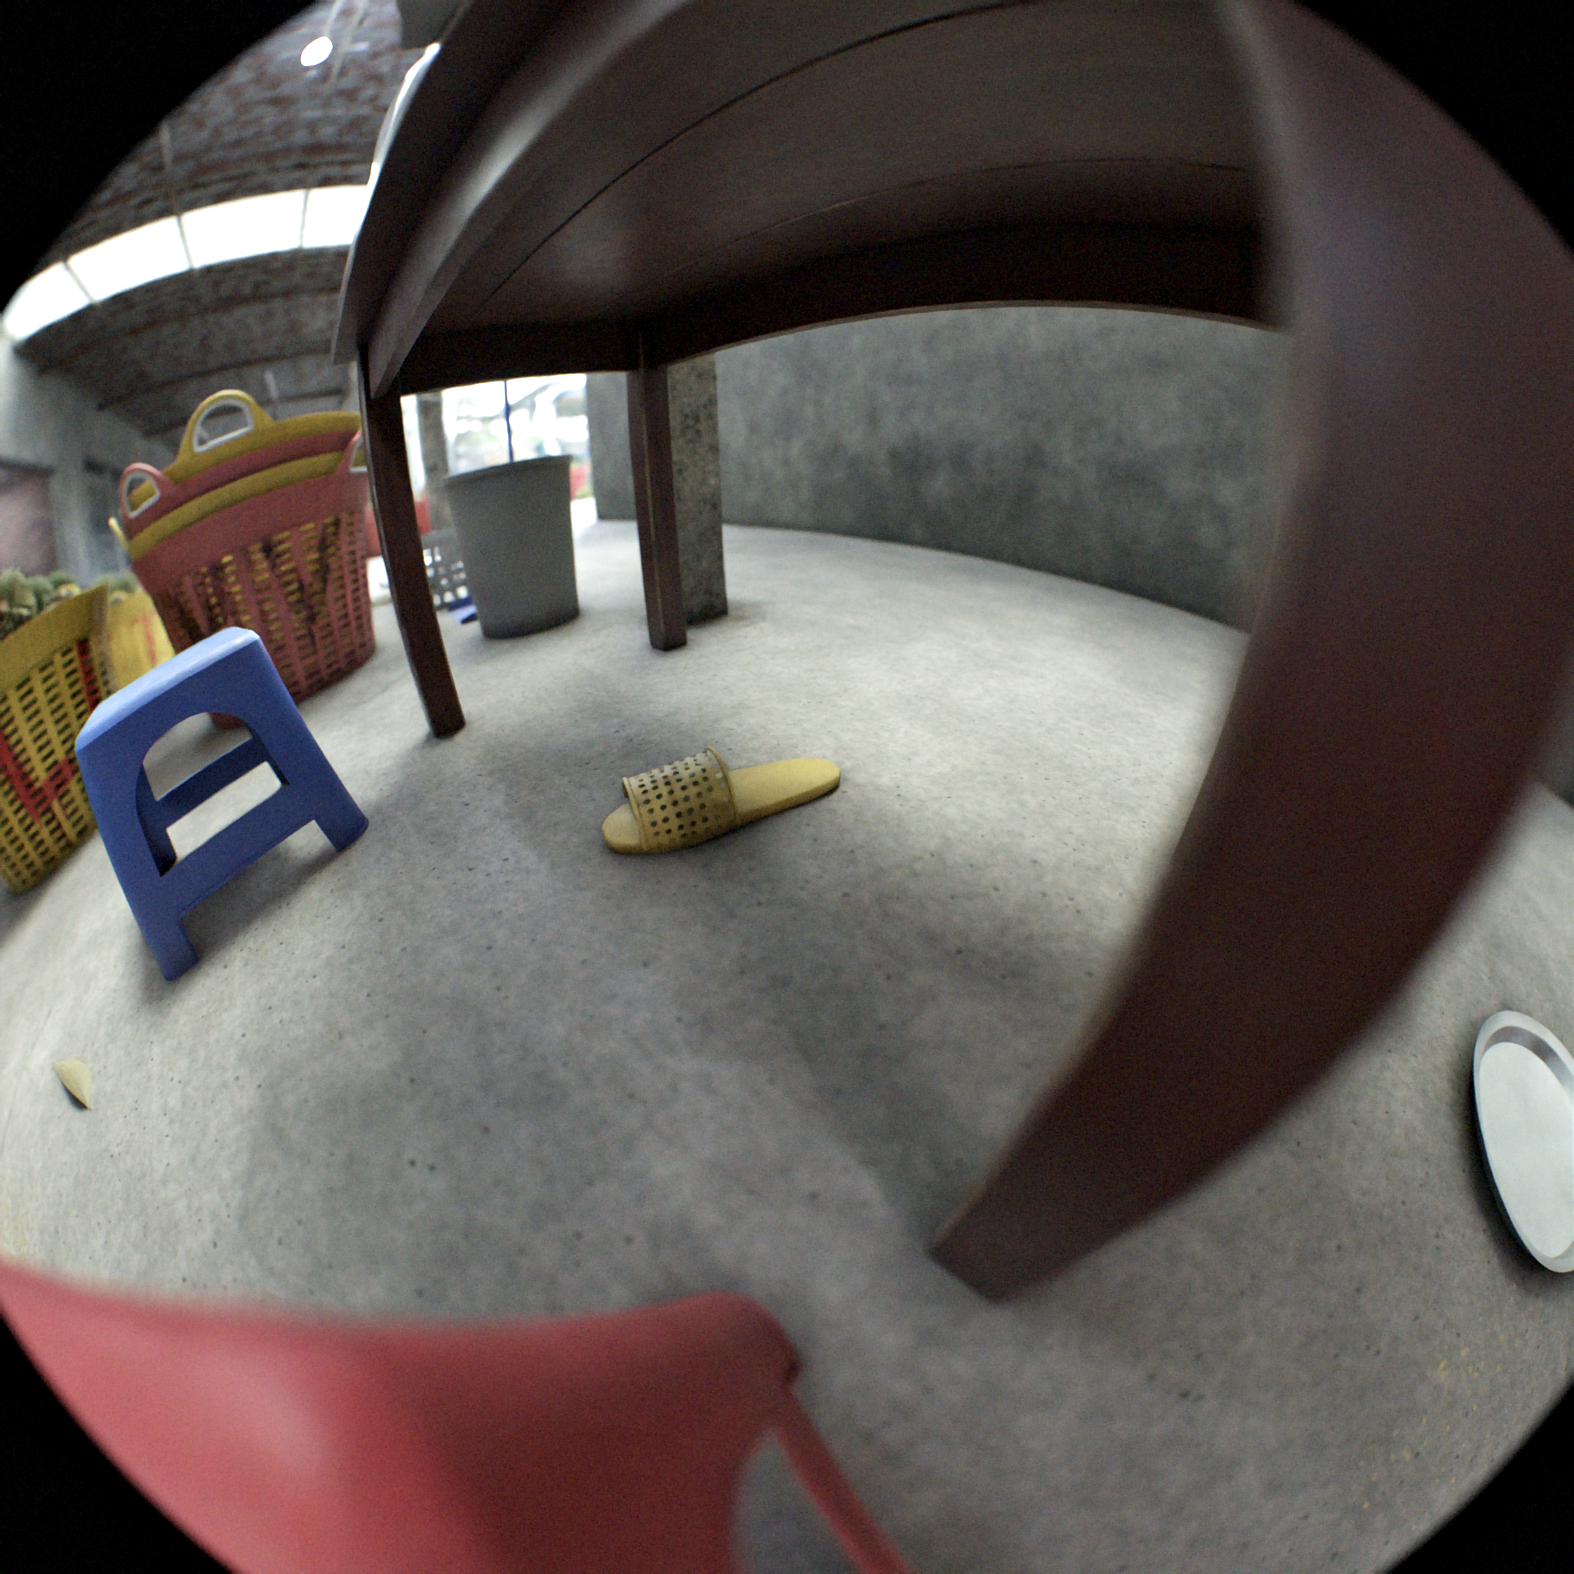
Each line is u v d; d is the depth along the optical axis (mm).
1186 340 1006
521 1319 196
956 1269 220
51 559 1429
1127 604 1427
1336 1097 268
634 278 458
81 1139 145
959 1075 333
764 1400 124
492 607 1095
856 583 1439
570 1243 238
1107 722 755
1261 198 131
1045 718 759
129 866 282
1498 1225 115
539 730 741
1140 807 577
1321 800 57
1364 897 56
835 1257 242
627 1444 54
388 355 332
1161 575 1445
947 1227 203
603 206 267
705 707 783
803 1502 128
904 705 784
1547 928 321
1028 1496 119
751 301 536
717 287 530
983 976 399
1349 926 59
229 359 2430
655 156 203
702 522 1043
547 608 1146
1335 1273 167
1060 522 1599
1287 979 69
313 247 1490
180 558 575
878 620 1139
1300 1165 237
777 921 449
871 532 2143
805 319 507
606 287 472
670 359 675
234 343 2180
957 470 1757
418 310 250
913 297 417
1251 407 988
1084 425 1374
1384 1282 144
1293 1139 253
